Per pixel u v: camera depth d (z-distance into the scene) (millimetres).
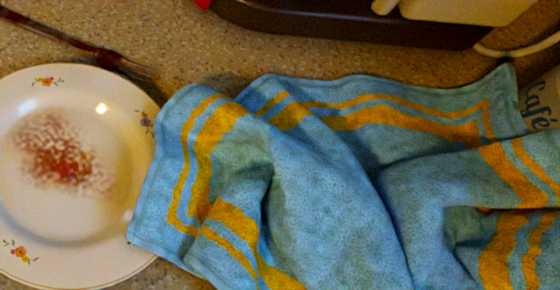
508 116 384
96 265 368
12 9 524
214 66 479
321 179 354
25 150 431
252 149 409
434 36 456
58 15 518
